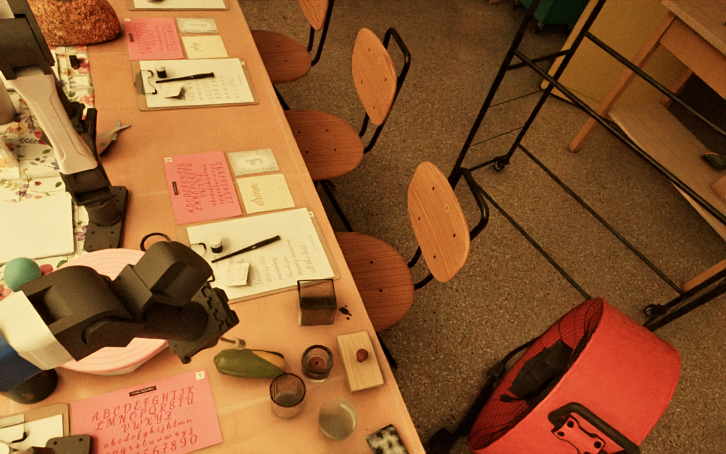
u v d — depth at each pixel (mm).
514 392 1323
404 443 817
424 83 2813
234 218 1015
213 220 1005
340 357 881
